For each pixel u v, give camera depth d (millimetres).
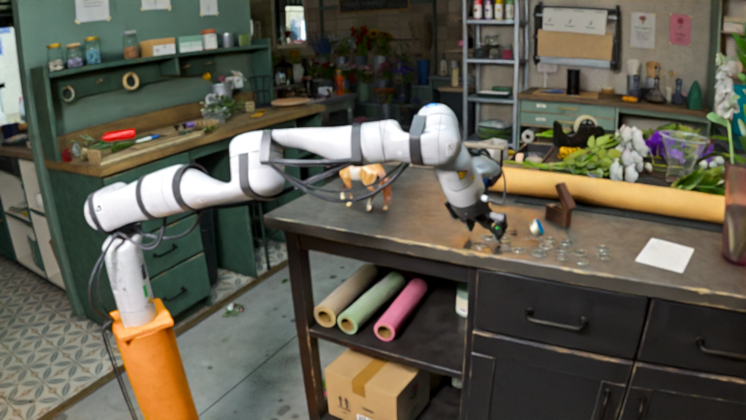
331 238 1177
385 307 1503
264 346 2186
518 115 3618
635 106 3153
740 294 766
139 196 885
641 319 898
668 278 852
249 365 2049
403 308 1392
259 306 2529
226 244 2859
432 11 6343
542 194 1291
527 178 1299
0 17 4716
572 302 962
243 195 817
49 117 1917
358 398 1443
